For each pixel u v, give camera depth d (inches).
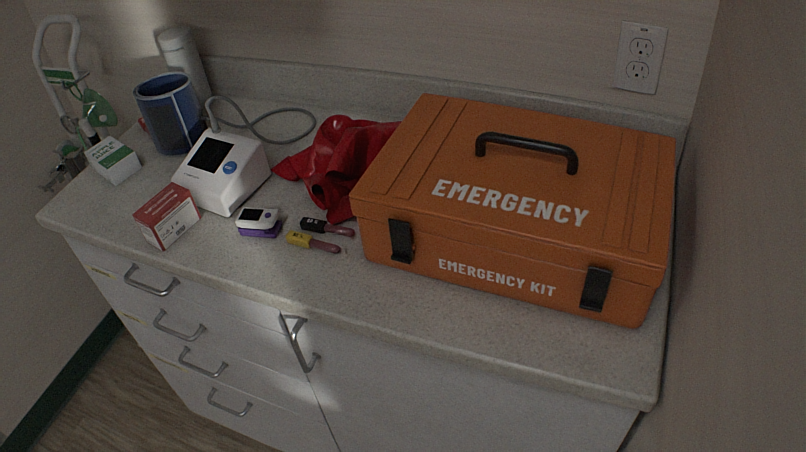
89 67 51.12
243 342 37.06
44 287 58.14
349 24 36.90
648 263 21.90
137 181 37.16
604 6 29.32
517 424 30.23
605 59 31.54
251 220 31.23
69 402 63.22
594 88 33.17
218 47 42.86
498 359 24.79
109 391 64.26
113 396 63.70
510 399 28.52
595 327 25.47
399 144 29.15
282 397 41.72
